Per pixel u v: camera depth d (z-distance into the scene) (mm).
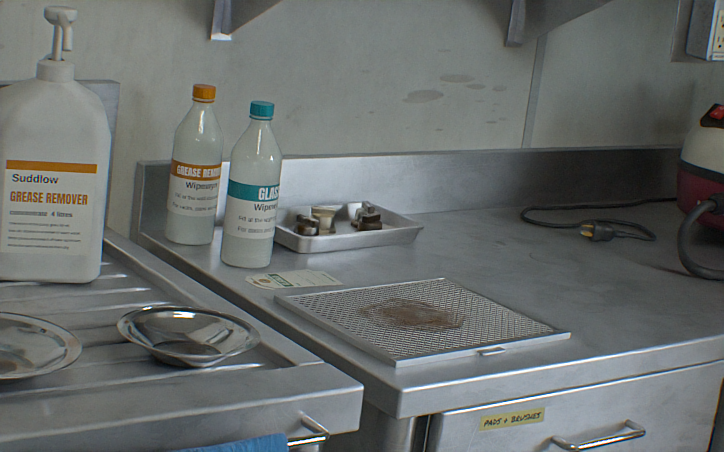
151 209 2117
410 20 2342
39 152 1773
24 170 1774
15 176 1772
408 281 2015
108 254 1998
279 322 1828
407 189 2406
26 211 1789
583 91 2631
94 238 1829
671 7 2714
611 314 2018
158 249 2066
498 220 2454
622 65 2675
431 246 2240
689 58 2379
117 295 1833
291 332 1808
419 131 2421
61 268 1824
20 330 1595
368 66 2317
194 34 2106
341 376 1620
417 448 1744
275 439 1479
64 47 1674
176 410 1464
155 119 2108
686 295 2159
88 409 1434
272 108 1970
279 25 2192
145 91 2084
